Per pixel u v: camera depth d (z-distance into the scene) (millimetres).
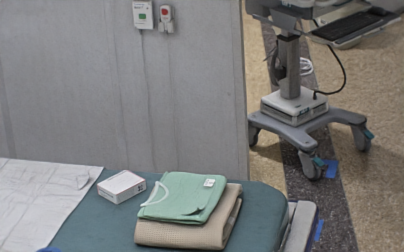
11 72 4609
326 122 5471
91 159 4728
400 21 7123
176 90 4427
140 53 4384
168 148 4585
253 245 3515
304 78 6378
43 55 4520
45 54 4514
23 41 4511
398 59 6550
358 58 6599
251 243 3527
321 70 6468
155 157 4627
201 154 4555
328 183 5242
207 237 3474
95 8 4333
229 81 4336
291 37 5309
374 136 5404
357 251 4685
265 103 5501
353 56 6632
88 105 4586
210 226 3493
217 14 4198
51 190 3921
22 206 3833
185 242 3489
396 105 5972
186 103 4446
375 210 4983
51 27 4438
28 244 3598
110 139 4644
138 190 3866
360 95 6119
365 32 4831
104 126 4618
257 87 6305
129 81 4467
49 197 3875
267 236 3562
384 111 5914
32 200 3867
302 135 5301
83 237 3626
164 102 4473
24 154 4818
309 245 3739
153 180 3952
